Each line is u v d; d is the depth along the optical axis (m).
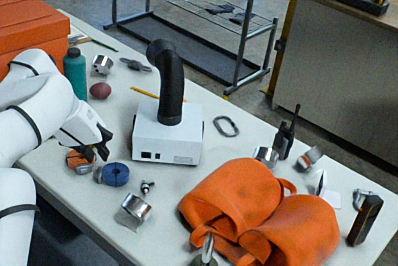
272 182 1.376
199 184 1.319
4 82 0.848
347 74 2.967
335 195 1.474
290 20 3.320
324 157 1.624
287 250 1.144
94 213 1.299
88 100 1.720
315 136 3.305
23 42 1.572
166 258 1.209
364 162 3.138
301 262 1.153
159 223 1.299
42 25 1.595
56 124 0.788
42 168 1.413
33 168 1.408
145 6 4.493
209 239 1.116
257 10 4.995
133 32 4.139
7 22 1.570
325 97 3.139
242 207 1.323
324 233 1.221
